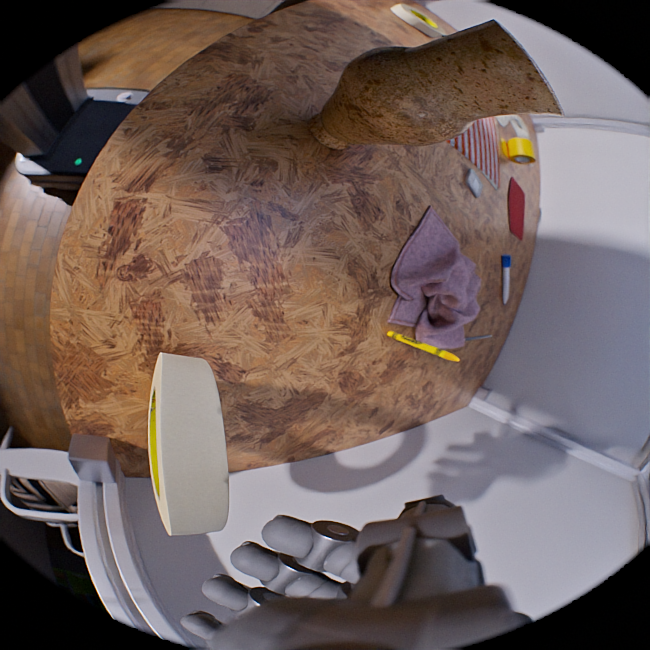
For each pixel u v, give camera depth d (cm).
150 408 13.5
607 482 18.6
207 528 6.2
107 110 24.5
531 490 23.1
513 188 37.2
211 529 6.4
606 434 29.8
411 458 33.2
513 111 5.4
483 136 26.4
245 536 13.5
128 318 13.2
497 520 17.3
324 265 20.1
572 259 46.3
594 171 33.4
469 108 6.4
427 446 37.6
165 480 5.7
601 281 39.2
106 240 10.7
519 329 58.5
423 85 5.8
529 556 8.4
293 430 25.3
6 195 24.2
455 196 26.7
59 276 9.5
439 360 38.3
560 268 49.5
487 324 46.6
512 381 57.2
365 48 10.8
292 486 22.8
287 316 19.9
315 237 18.7
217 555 10.1
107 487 10.7
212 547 10.9
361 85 6.8
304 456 28.4
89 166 32.4
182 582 5.5
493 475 28.7
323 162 16.3
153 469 11.0
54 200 40.9
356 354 26.1
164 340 15.1
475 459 34.1
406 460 32.4
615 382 32.6
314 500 21.0
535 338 54.2
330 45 9.4
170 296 14.4
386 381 31.4
